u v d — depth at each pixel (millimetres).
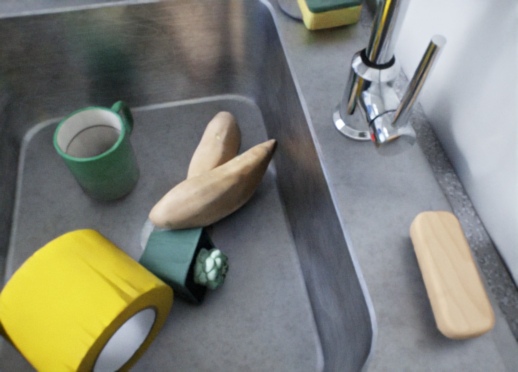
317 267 474
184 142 644
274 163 623
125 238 559
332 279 427
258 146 576
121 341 465
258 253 551
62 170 614
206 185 499
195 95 682
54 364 376
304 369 478
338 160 420
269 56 583
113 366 445
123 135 529
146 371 474
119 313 382
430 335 332
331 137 435
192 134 653
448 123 420
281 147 575
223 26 598
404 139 362
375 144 369
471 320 305
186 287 466
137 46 596
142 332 466
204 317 507
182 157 630
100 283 397
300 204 514
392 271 360
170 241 495
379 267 361
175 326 501
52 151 631
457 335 306
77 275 399
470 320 305
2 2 540
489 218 379
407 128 357
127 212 580
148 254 495
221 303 516
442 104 425
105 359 448
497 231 371
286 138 543
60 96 635
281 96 544
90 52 589
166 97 674
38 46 568
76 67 603
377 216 387
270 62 581
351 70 386
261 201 592
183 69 640
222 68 652
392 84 384
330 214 411
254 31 596
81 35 568
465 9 368
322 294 467
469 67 375
